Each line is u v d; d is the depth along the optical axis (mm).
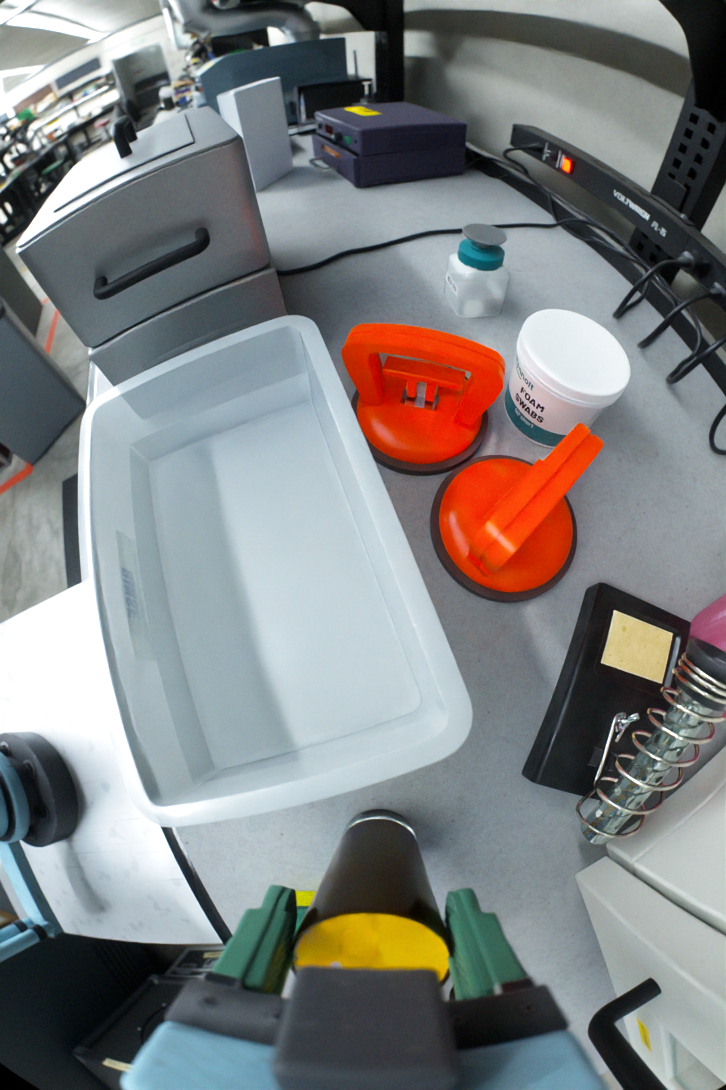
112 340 248
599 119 361
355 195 498
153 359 286
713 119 148
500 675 270
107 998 333
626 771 180
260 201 508
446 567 289
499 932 87
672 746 158
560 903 202
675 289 467
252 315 296
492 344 371
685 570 289
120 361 269
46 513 1192
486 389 262
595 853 216
